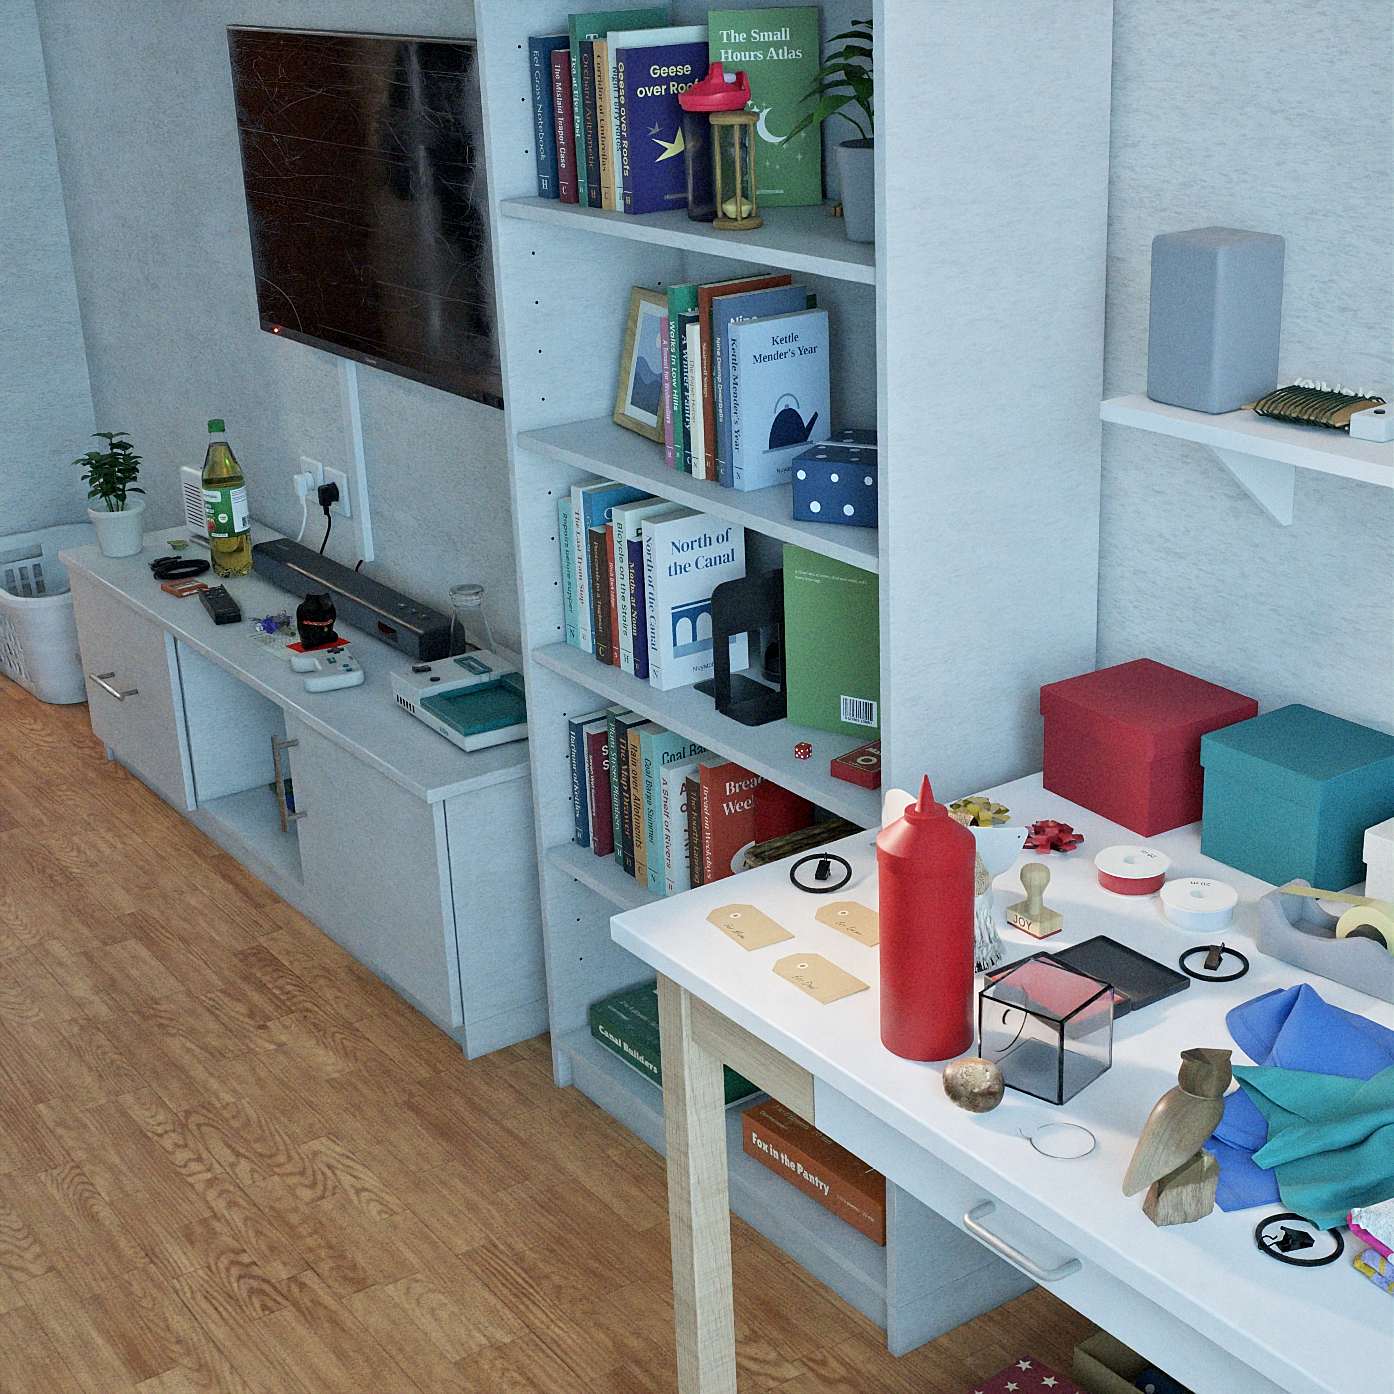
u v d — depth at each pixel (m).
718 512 2.456
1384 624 2.088
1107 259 2.282
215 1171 2.991
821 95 2.562
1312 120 2.019
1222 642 2.273
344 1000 3.444
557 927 3.076
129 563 4.200
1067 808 2.217
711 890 2.069
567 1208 2.872
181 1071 3.254
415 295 3.509
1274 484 2.121
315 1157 3.015
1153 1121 1.509
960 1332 2.594
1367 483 2.065
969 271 2.156
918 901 1.699
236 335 4.353
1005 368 2.220
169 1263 2.792
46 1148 3.065
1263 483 2.112
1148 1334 1.553
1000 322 2.199
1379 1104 1.623
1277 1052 1.694
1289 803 1.988
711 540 2.720
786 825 2.699
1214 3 2.083
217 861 3.969
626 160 2.518
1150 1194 1.533
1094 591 2.388
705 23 2.722
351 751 3.264
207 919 3.742
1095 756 2.181
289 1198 2.921
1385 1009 1.802
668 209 2.556
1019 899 2.024
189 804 4.035
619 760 2.884
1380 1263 1.449
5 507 5.165
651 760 2.804
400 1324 2.652
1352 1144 1.591
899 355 2.134
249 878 3.893
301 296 3.888
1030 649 2.355
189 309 4.537
